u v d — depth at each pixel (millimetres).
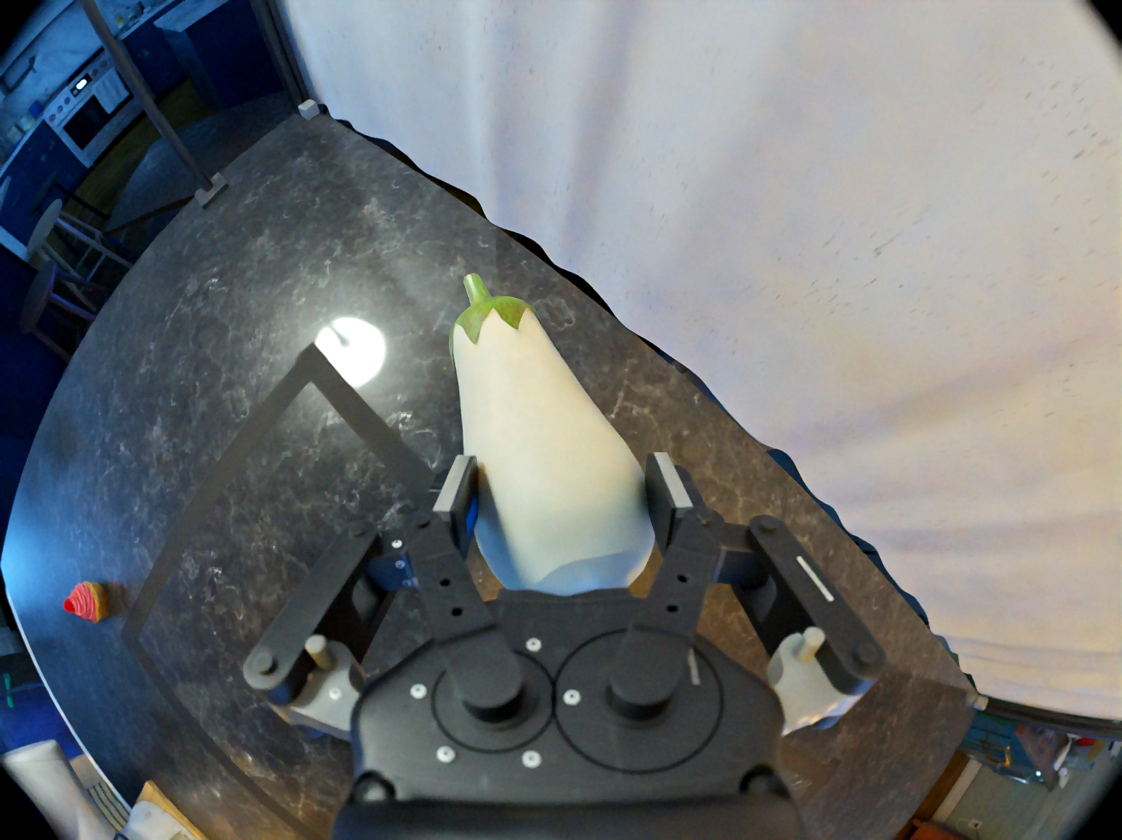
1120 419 73
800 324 278
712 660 65
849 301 225
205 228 423
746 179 212
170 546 321
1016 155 74
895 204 153
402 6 228
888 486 317
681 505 114
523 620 77
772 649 84
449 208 468
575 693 60
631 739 52
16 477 478
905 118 112
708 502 419
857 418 297
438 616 70
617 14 165
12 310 646
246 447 368
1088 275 67
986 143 85
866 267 198
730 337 358
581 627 75
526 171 362
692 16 143
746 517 420
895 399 245
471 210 471
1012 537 206
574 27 187
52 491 279
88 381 338
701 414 442
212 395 374
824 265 224
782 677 64
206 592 319
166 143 964
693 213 262
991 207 103
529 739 52
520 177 374
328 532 363
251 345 396
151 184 906
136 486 327
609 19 170
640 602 82
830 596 74
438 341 425
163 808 170
